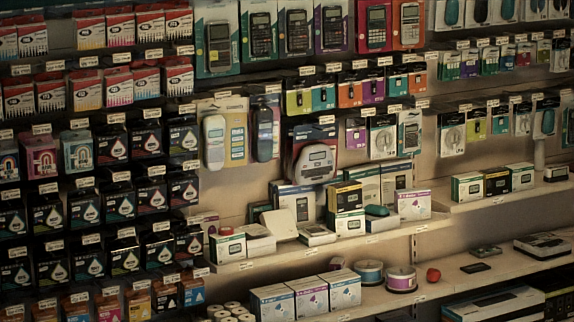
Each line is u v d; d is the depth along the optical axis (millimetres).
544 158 4561
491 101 4084
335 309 3960
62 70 3519
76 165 3423
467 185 4143
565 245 4424
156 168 3490
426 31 4221
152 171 3486
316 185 4080
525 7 4183
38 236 3601
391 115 3982
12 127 3479
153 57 3402
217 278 4019
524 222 4689
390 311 4441
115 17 3371
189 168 3547
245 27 3624
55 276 3487
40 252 3462
